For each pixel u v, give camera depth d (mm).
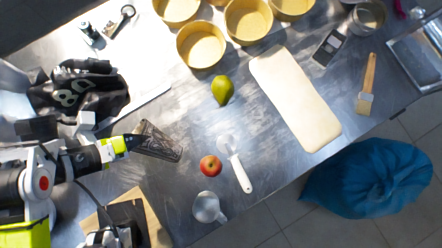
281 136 758
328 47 780
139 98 776
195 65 783
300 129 758
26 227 309
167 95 777
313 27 812
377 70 790
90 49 799
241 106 772
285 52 796
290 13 810
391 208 1148
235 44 802
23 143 347
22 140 391
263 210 1559
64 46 801
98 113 768
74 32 808
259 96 777
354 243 1529
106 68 760
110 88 771
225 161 747
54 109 752
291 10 812
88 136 466
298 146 754
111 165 744
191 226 718
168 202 729
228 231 1540
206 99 775
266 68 788
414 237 1533
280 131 760
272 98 773
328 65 773
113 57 795
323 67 775
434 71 776
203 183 737
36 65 792
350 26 799
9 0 1409
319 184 1358
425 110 1657
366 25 809
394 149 1193
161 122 764
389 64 794
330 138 754
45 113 742
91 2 1746
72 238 713
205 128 762
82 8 1750
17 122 376
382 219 1550
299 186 1582
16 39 1672
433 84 738
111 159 417
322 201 1386
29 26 1639
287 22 814
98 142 453
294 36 807
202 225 719
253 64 790
